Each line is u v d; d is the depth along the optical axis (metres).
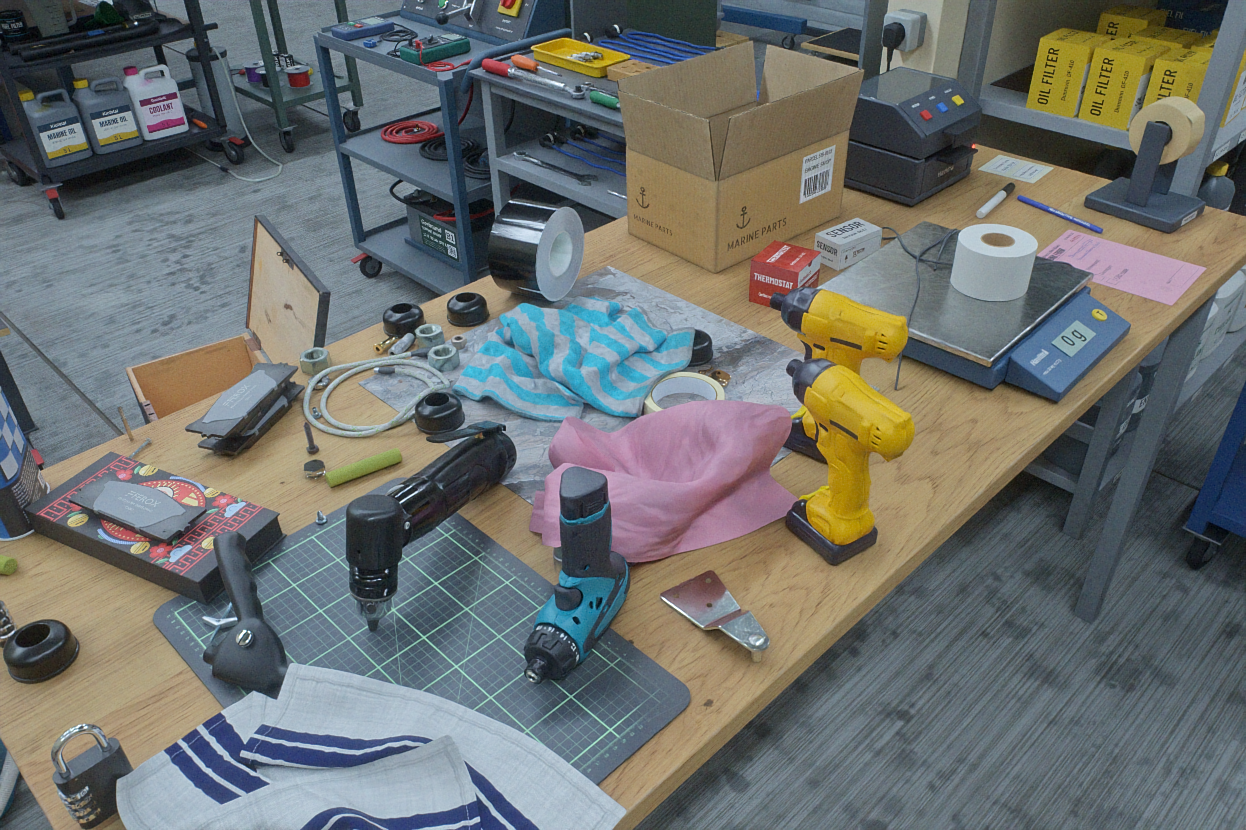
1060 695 1.981
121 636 0.953
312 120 4.778
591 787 0.807
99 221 3.892
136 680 0.910
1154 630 2.112
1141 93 1.887
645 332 1.343
